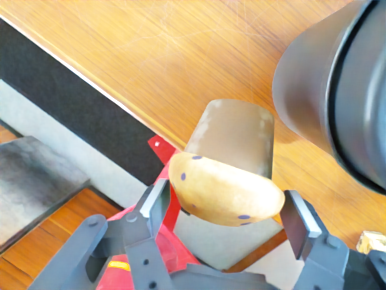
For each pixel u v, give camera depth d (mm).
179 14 181
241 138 105
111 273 349
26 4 199
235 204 89
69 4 192
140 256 68
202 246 1498
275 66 183
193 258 452
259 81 191
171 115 218
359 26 74
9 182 989
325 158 207
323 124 91
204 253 1523
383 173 72
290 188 226
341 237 239
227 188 90
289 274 1058
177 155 119
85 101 1212
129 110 225
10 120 1370
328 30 100
